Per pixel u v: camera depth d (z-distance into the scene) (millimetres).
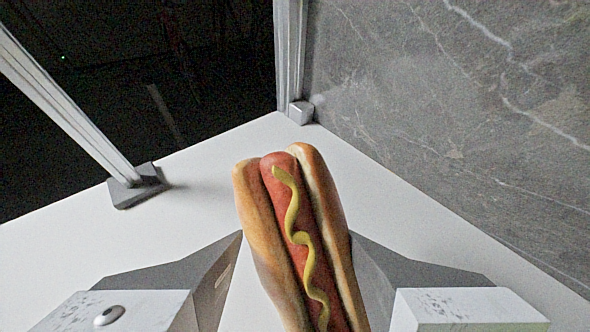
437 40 199
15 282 197
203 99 1573
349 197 283
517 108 179
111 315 53
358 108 311
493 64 177
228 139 360
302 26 306
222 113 1707
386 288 70
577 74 147
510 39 163
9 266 206
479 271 221
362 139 335
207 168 310
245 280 206
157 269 75
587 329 189
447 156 244
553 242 205
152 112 1676
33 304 186
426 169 273
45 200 1067
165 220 248
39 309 183
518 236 226
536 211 203
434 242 242
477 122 205
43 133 1438
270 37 3326
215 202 268
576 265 200
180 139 1099
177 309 56
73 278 201
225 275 92
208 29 2751
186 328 60
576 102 153
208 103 1810
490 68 180
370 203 277
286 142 360
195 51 2725
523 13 152
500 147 201
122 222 244
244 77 2218
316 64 334
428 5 191
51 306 185
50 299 189
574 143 163
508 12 157
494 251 237
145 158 1308
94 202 261
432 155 257
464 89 201
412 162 284
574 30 139
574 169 170
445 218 265
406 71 234
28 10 1757
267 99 1902
